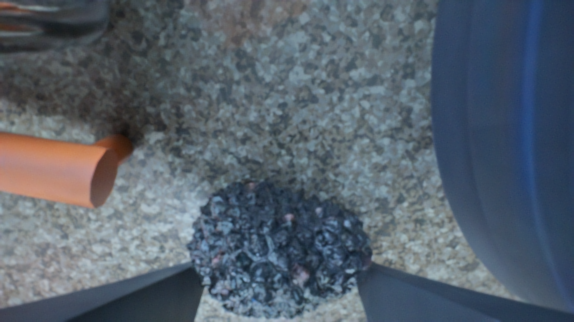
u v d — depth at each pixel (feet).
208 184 0.348
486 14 0.206
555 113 0.166
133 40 0.291
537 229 0.216
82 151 0.247
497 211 0.255
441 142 0.302
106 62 0.299
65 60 0.298
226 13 0.282
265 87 0.308
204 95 0.311
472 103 0.238
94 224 0.369
